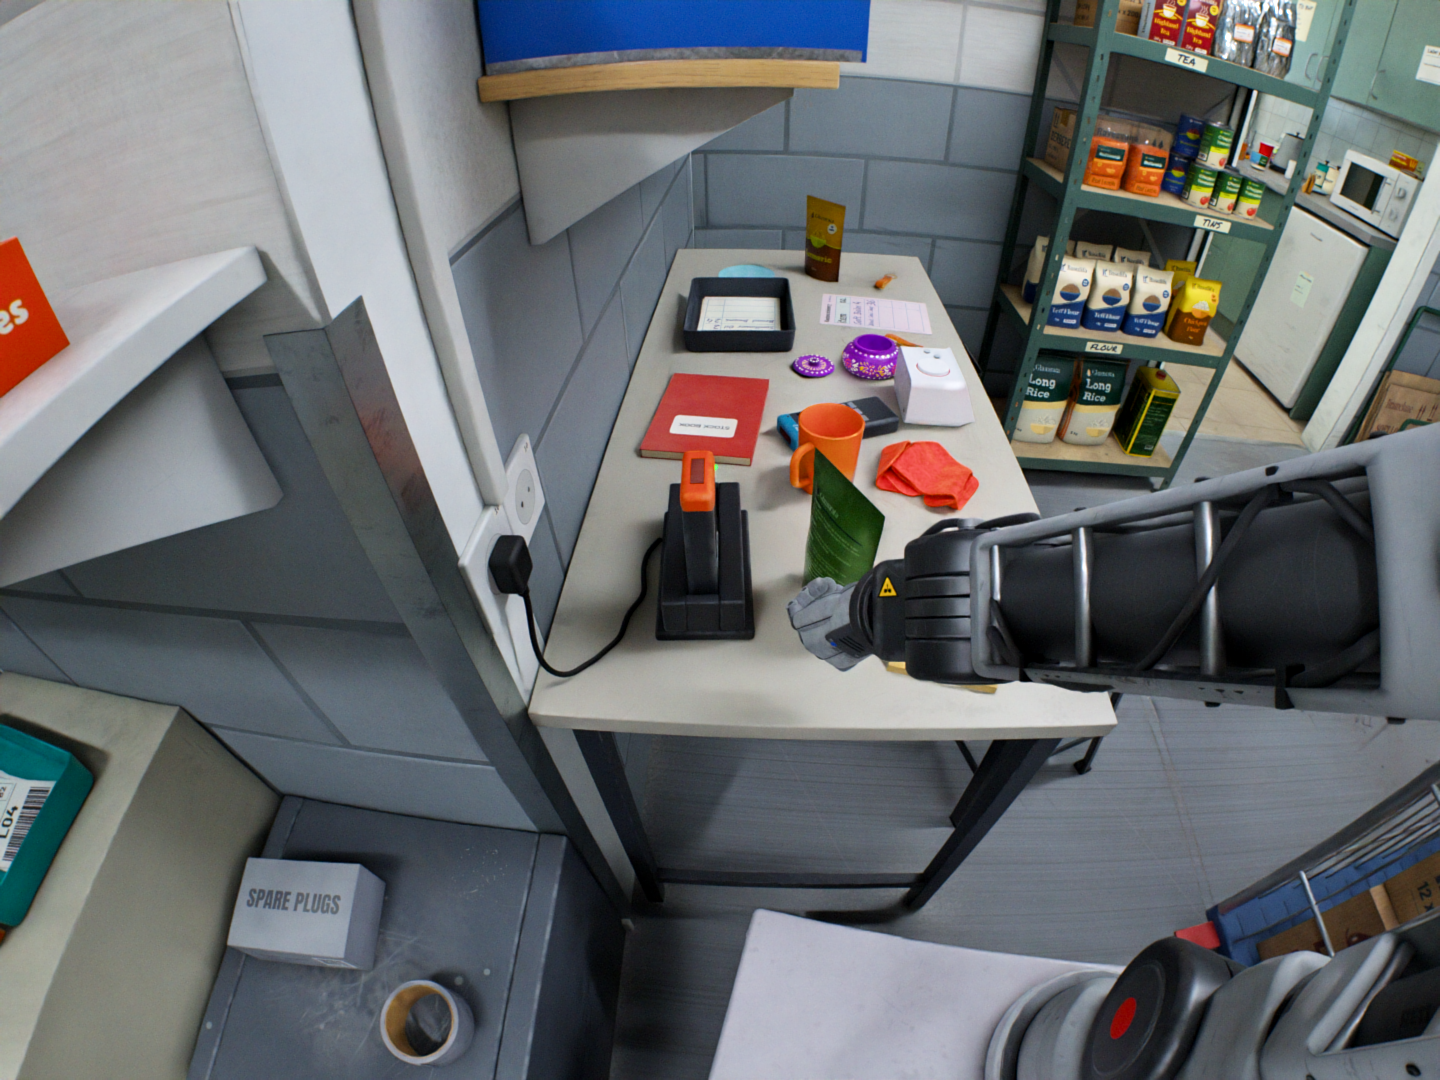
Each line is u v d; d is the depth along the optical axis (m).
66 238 0.232
